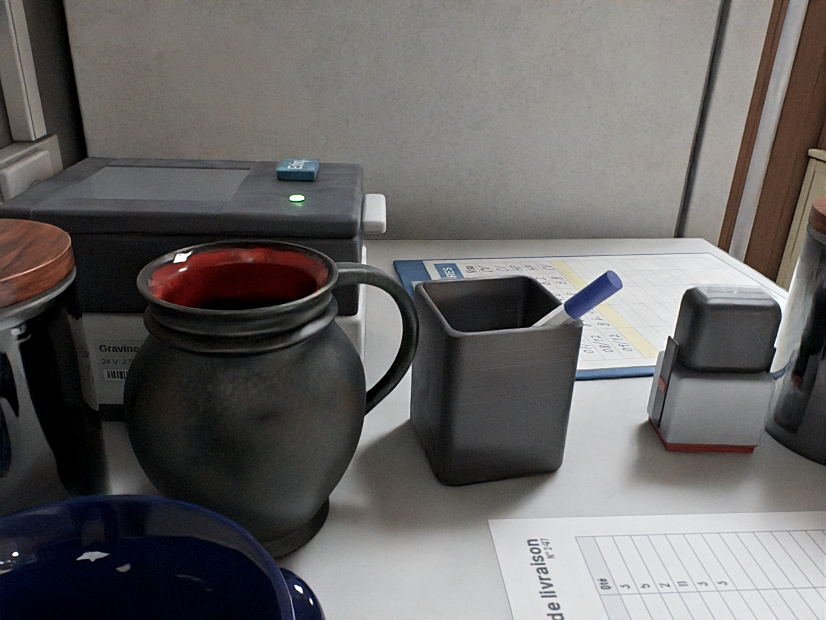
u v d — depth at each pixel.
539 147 0.711
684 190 0.761
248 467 0.249
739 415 0.361
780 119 2.455
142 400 0.254
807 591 0.285
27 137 0.573
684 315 0.356
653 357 0.464
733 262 0.661
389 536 0.307
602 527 0.316
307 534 0.300
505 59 0.670
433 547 0.301
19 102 0.561
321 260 0.287
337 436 0.267
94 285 0.345
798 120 2.461
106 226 0.332
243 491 0.254
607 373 0.444
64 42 0.701
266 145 0.680
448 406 0.319
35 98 0.577
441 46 0.659
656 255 0.658
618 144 0.718
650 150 0.725
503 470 0.340
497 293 0.372
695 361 0.352
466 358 0.307
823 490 0.347
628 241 0.710
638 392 0.430
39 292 0.244
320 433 0.259
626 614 0.271
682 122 0.716
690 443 0.368
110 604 0.201
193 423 0.244
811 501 0.339
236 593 0.185
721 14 0.687
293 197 0.358
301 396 0.253
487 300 0.372
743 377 0.357
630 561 0.297
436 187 0.716
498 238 0.747
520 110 0.693
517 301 0.377
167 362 0.252
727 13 0.679
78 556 0.198
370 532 0.309
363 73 0.661
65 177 0.386
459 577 0.286
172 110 0.656
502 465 0.339
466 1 0.645
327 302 0.269
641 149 0.723
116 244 0.336
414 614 0.268
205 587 0.193
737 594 0.282
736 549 0.306
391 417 0.395
